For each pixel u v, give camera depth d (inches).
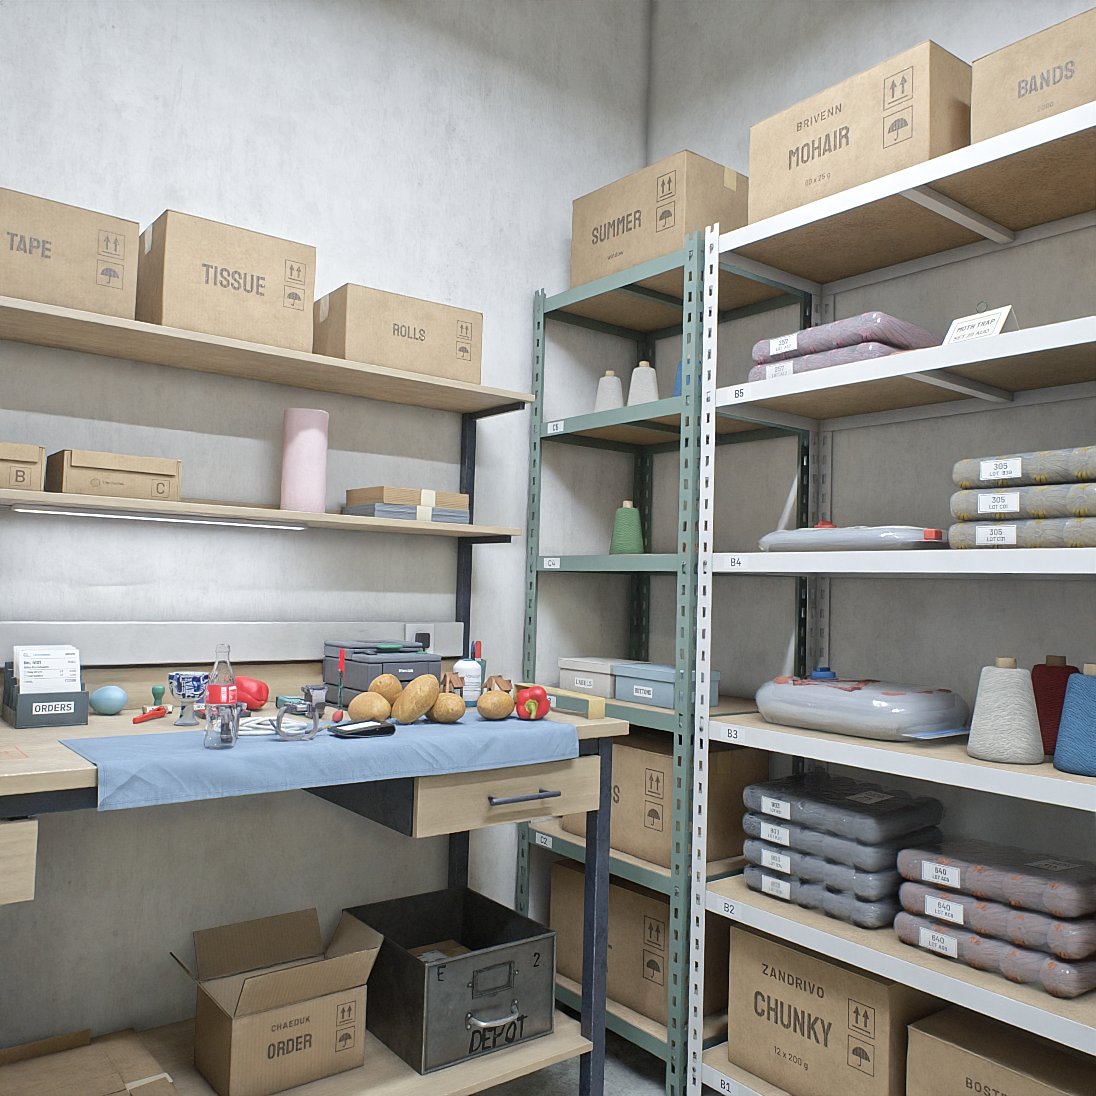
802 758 97.54
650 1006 92.07
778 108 105.19
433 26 102.23
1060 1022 60.74
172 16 85.28
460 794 72.83
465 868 99.76
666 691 93.05
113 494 73.74
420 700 76.04
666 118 119.15
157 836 83.17
